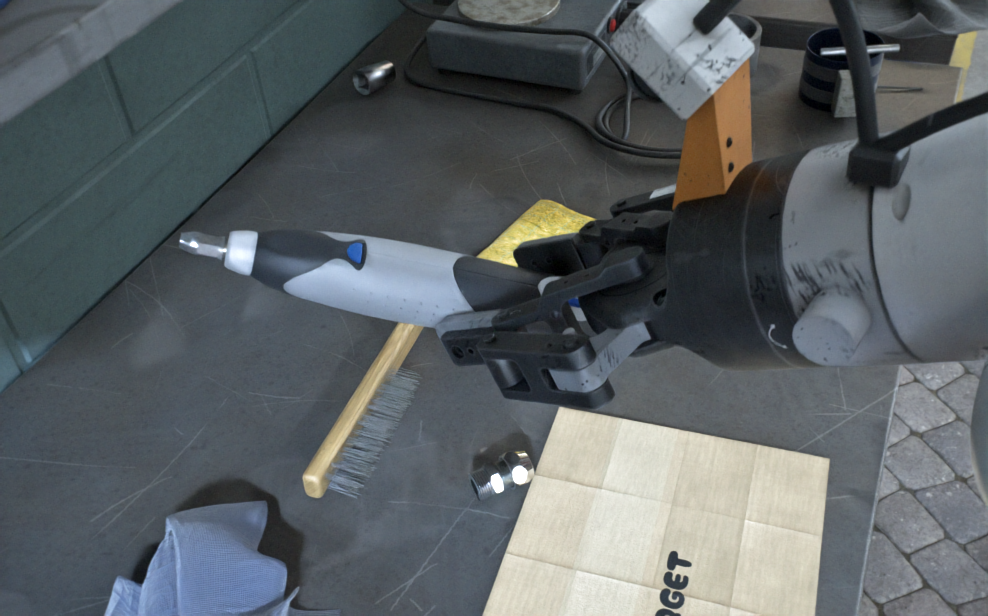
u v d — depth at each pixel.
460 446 0.821
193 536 0.701
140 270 1.012
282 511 0.782
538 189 1.082
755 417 0.828
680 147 1.101
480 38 1.218
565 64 1.195
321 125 1.200
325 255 0.432
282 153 1.159
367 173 1.121
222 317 0.953
